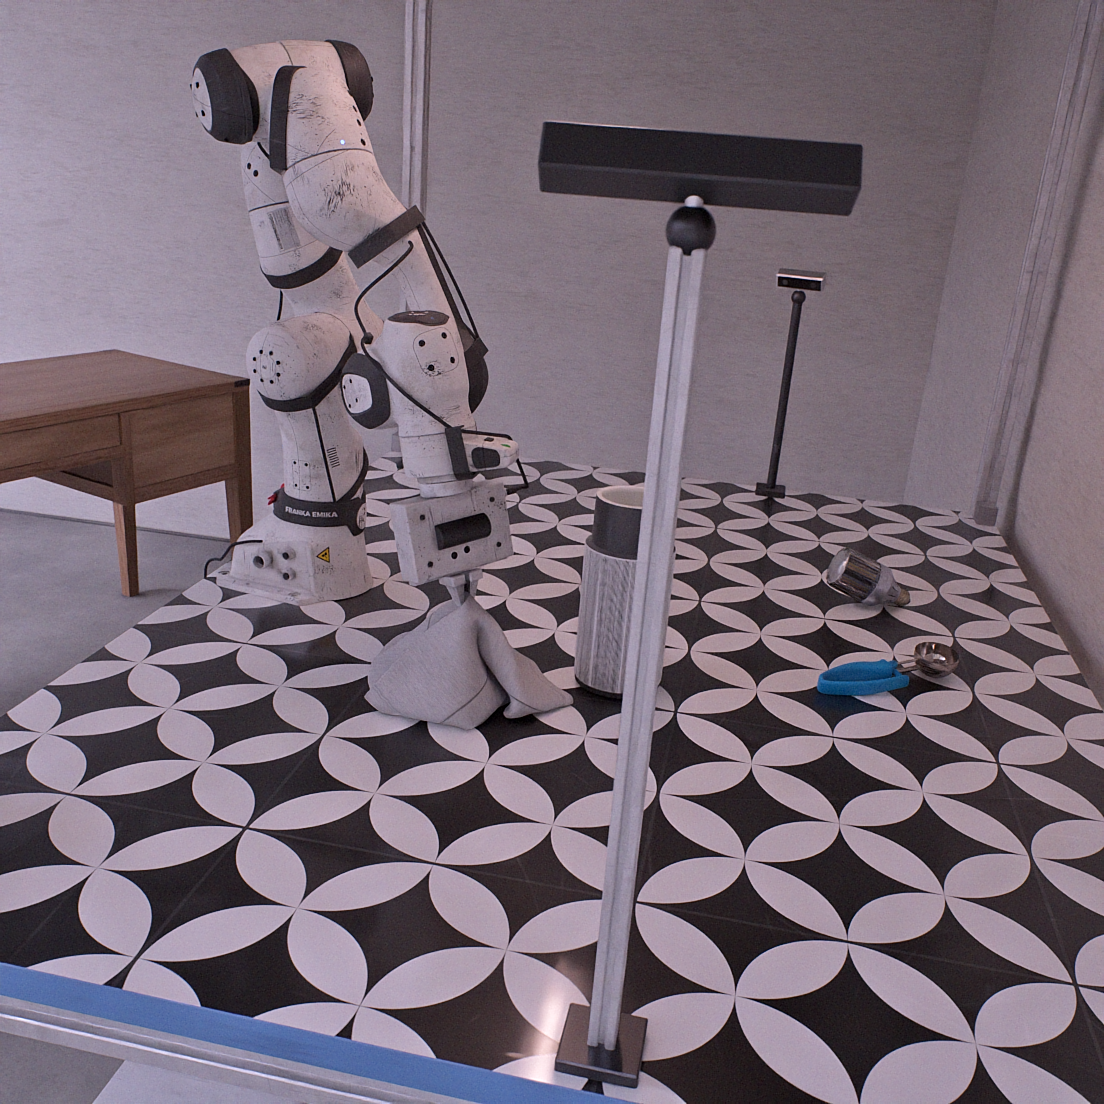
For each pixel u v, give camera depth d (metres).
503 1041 0.800
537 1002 0.840
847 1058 0.809
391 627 1.475
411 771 1.138
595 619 1.302
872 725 1.309
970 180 3.075
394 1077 0.795
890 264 3.287
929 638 1.574
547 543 1.842
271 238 1.405
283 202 1.398
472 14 3.265
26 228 3.742
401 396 1.199
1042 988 0.896
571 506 2.048
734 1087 0.776
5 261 3.797
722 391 3.502
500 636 1.255
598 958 0.760
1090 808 1.167
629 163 0.575
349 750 1.168
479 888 0.965
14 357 3.913
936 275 3.274
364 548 1.585
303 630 1.445
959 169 3.169
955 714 1.353
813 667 1.452
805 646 1.515
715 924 0.942
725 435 3.547
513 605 1.578
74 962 0.844
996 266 2.601
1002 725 1.334
